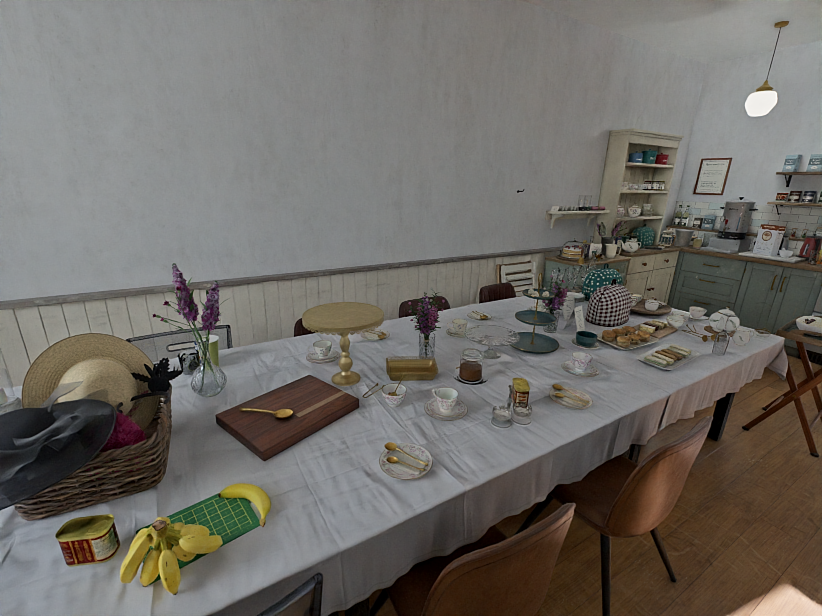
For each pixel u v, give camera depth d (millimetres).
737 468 2310
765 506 2038
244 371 1747
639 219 4388
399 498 1065
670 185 4513
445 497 1073
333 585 936
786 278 3789
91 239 2135
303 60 2425
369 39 2591
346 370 1662
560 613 1510
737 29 3579
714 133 4640
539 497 1318
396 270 3138
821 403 2642
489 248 3646
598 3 3124
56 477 880
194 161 2279
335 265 2906
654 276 4410
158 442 1075
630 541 1821
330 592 937
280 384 1644
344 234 2876
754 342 2193
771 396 3117
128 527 962
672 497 1356
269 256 2644
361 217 2907
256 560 884
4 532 940
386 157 2879
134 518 988
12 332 2038
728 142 4538
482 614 915
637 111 4198
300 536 946
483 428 1378
